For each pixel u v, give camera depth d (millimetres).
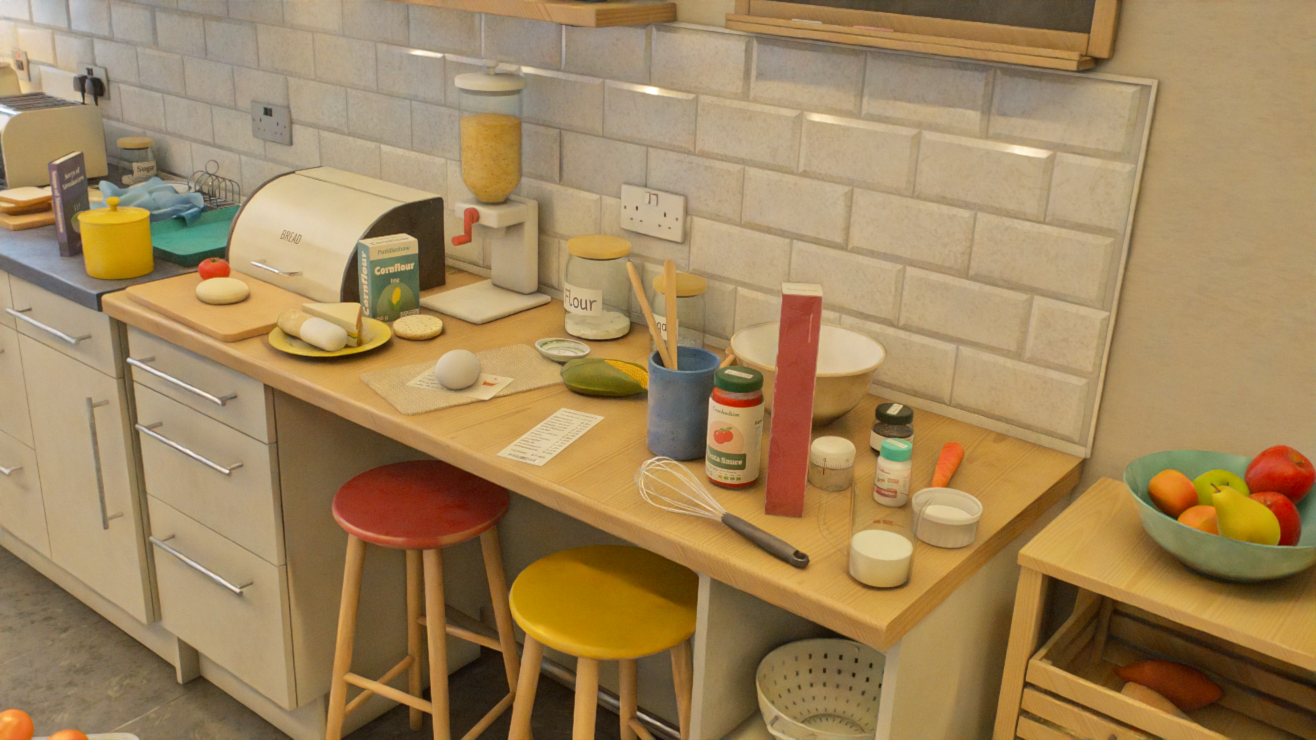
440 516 2171
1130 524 1697
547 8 2033
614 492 1704
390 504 2207
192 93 3109
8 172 3069
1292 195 1607
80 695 2703
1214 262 1688
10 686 2723
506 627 2370
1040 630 1941
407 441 1900
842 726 1813
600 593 1959
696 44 2118
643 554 2071
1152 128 1694
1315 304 1623
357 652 2541
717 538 1595
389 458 2472
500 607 2349
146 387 2461
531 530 2737
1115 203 1744
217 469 2279
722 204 2171
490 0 2108
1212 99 1637
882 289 2015
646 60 2196
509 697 2415
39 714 2638
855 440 1898
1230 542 1466
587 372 1992
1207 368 1731
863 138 1965
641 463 1793
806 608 1488
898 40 1813
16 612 2991
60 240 2606
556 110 2358
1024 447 1898
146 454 2533
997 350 1918
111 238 2456
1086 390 1845
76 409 2636
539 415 1940
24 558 3200
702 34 2107
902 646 1493
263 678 2468
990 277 1892
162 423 2456
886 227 1980
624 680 2162
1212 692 1729
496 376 2068
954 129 1867
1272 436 1700
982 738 1846
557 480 1732
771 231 2125
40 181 3136
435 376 2058
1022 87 1784
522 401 1989
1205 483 1610
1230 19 1599
